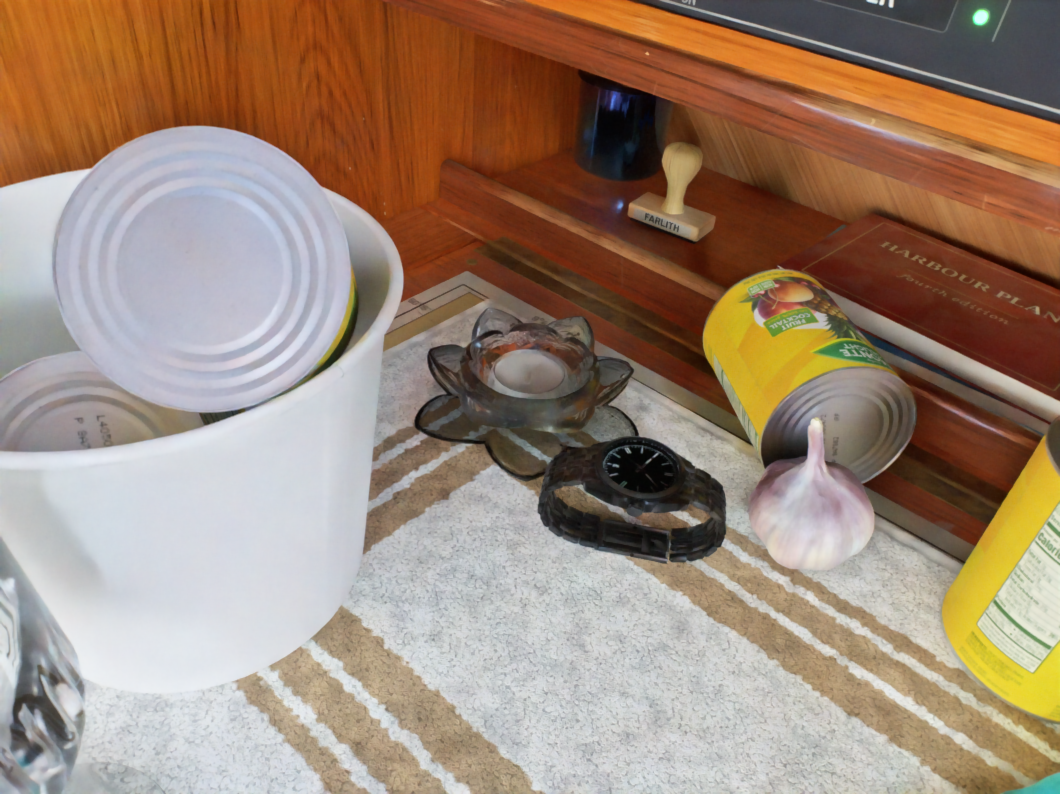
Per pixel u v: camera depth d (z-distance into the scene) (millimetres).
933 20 318
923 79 327
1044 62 299
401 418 437
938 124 332
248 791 280
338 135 560
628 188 698
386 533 374
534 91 689
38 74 405
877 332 525
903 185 638
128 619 266
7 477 212
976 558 336
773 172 704
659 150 690
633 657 333
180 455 219
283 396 227
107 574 247
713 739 308
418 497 393
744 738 309
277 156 221
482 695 315
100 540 234
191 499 233
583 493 403
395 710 308
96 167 213
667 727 310
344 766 290
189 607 269
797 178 692
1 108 400
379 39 548
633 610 351
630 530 383
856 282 547
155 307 217
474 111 647
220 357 221
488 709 311
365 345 249
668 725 311
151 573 250
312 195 223
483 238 612
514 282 565
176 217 217
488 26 454
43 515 224
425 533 376
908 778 301
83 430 256
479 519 385
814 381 373
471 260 578
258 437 232
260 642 303
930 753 309
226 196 219
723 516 351
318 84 529
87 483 216
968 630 335
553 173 711
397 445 420
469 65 620
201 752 290
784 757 304
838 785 297
